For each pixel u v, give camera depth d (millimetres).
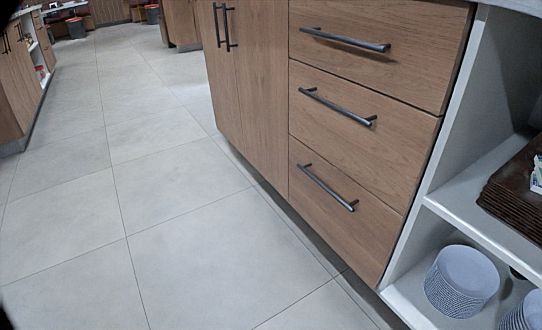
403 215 592
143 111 2081
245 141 1276
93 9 6286
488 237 452
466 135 513
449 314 678
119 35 5237
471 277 663
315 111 733
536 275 383
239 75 1077
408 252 705
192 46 3659
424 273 811
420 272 815
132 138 1740
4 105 1443
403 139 523
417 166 516
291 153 930
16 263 947
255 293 894
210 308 851
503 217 452
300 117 806
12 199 1258
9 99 1470
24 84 1835
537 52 550
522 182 471
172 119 1952
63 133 1831
